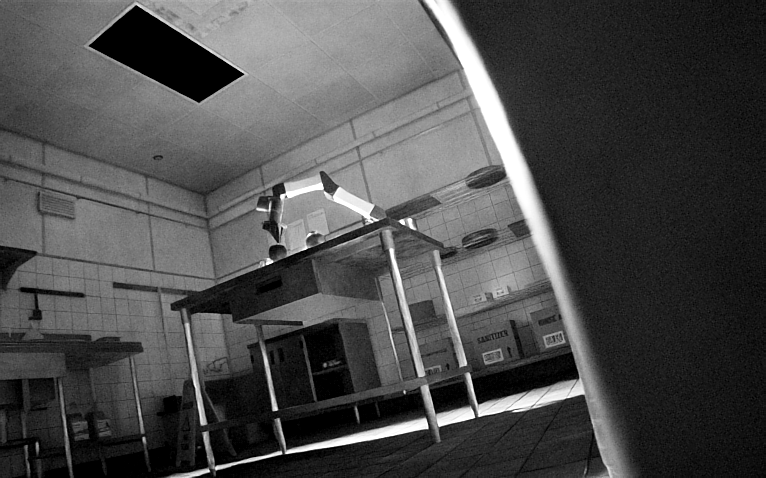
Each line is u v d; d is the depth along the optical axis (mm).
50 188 3863
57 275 3763
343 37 3849
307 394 4239
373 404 4537
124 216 4637
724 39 225
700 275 222
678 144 232
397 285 1980
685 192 229
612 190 249
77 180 4150
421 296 4504
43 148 3960
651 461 230
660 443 228
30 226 3652
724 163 221
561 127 267
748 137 217
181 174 5260
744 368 208
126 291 4386
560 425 1462
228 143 4929
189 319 2464
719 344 214
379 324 4639
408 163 4757
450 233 4475
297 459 2355
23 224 3597
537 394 2652
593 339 262
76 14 2846
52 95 3471
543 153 274
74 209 4052
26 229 3610
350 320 4419
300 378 4292
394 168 4813
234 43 3582
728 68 223
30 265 3556
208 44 3512
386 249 2024
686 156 230
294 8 3402
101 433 3130
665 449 226
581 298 266
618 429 252
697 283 222
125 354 3472
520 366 4041
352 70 4305
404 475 1334
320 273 2171
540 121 275
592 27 257
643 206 238
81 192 4232
